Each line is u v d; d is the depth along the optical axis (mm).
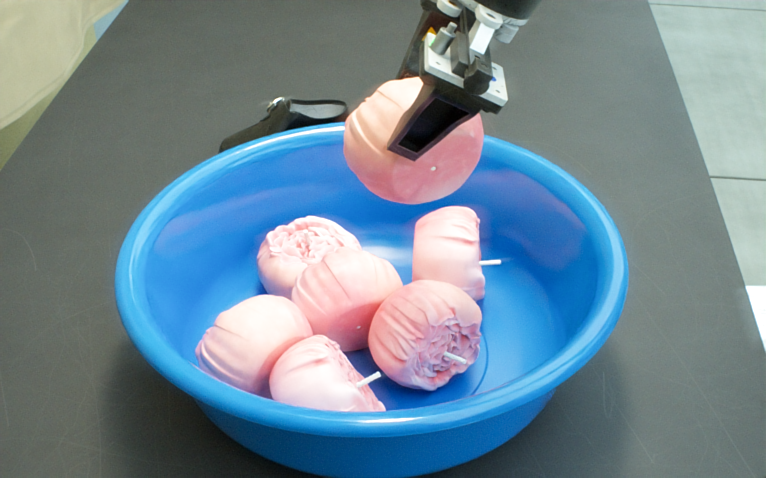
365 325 727
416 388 711
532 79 1129
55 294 825
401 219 856
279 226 797
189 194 754
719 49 2789
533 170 770
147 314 634
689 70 2679
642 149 1002
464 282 746
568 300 740
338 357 663
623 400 716
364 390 681
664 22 2943
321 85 1123
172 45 1221
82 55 1886
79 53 1203
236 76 1146
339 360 659
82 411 714
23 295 824
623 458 671
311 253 781
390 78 1135
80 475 664
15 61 1051
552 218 761
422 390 725
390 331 680
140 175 975
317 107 1014
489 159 796
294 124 968
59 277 844
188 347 742
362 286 706
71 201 940
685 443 680
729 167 2270
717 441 681
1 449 683
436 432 594
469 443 622
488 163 798
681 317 790
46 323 794
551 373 581
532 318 781
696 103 2524
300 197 832
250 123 1055
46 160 1002
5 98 1050
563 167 975
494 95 495
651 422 698
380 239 861
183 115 1073
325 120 978
